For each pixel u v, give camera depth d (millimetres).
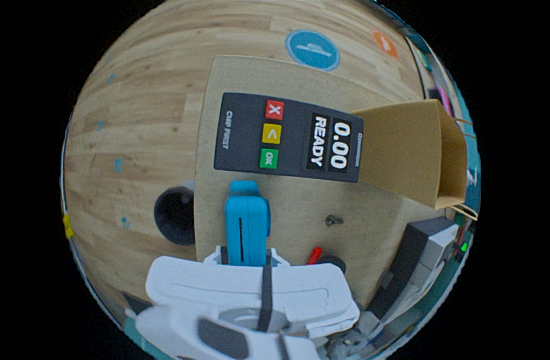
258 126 185
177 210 933
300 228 338
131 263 1046
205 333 50
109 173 898
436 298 763
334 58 994
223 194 304
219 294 133
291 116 188
